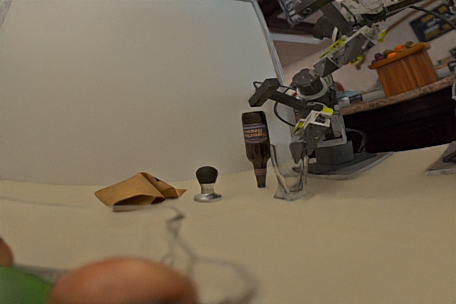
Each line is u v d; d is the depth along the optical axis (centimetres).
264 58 92.8
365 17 40.5
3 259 8.0
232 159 63.2
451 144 19.6
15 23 77.1
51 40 76.5
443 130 43.6
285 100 47.1
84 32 81.5
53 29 79.3
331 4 41.8
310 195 27.3
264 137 45.4
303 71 47.4
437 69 62.2
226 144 66.4
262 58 92.6
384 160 32.6
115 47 80.6
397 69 73.2
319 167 41.3
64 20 82.6
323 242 10.7
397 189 16.0
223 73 83.7
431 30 347.9
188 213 29.1
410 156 27.1
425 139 49.9
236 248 14.4
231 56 89.5
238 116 73.7
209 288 7.3
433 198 9.0
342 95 188.2
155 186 40.2
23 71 67.5
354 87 549.1
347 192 23.0
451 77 45.9
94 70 73.6
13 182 44.7
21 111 59.9
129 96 70.7
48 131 58.3
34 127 57.9
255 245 14.3
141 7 94.6
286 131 73.1
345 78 589.1
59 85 67.7
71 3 88.0
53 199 35.6
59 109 63.1
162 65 80.3
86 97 67.4
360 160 37.0
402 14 438.2
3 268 5.7
